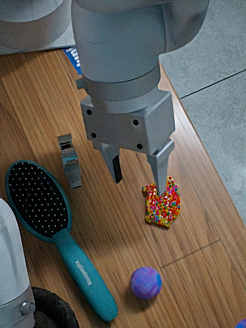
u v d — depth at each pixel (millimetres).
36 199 785
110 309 746
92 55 620
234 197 1739
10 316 545
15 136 822
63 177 809
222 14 1889
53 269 777
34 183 790
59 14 807
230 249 789
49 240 773
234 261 785
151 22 605
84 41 615
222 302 771
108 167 744
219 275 780
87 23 601
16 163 779
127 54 617
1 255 537
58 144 820
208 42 1863
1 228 540
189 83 1827
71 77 846
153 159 684
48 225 760
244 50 1859
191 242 790
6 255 541
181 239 791
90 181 808
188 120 833
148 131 656
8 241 545
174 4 576
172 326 762
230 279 779
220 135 1786
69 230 779
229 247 789
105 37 605
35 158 815
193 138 827
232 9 1894
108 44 609
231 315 767
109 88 636
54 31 831
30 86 841
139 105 653
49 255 782
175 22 598
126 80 630
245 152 1774
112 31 602
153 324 762
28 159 814
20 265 557
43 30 813
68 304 732
